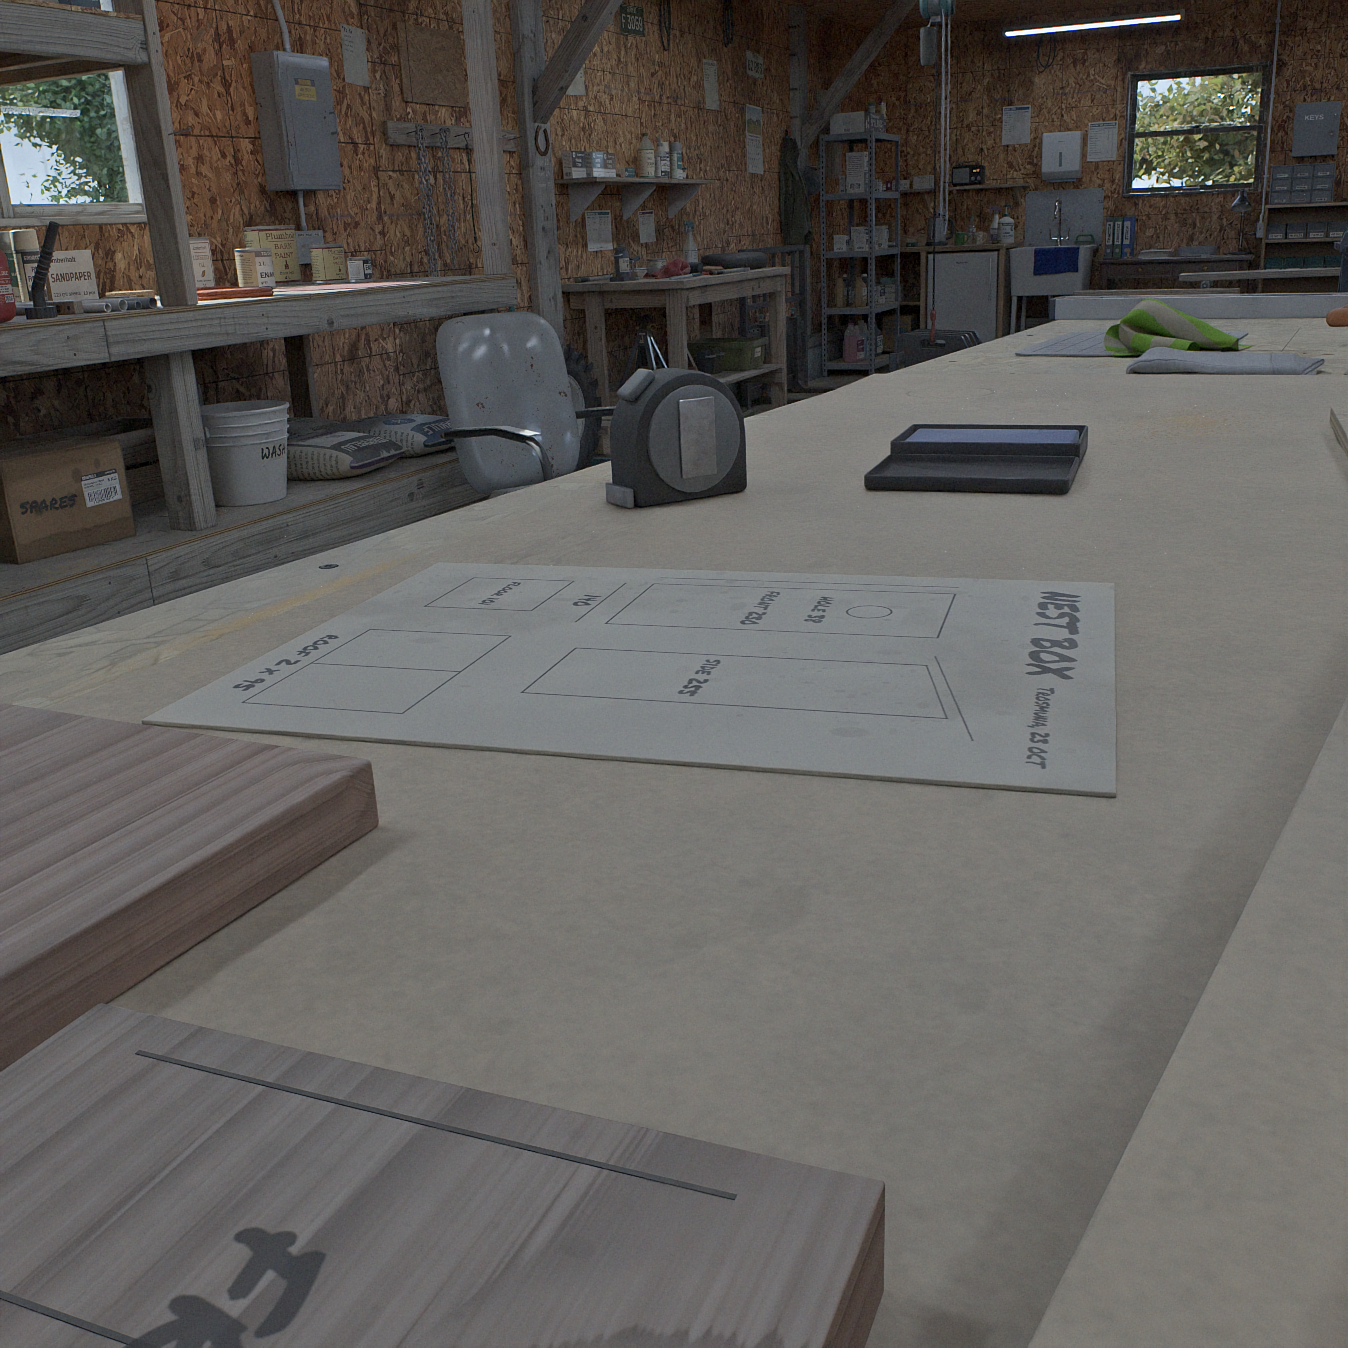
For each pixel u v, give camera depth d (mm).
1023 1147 213
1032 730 381
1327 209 9559
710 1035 247
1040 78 10213
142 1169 189
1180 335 1435
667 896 300
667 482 718
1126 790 342
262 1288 166
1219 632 465
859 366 9934
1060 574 549
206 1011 263
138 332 3004
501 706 421
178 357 3186
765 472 806
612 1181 182
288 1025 257
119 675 517
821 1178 181
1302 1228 158
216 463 3544
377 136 5311
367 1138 193
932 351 6834
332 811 324
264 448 3558
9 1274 170
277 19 4746
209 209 4543
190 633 570
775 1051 241
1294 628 465
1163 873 299
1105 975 260
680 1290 163
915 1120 221
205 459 3297
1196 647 450
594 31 6011
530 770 374
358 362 5340
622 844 326
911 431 850
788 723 395
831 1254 167
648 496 717
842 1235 170
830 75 10016
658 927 287
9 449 3119
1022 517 654
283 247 4451
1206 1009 202
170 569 3175
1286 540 586
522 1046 247
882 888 298
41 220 3929
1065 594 514
